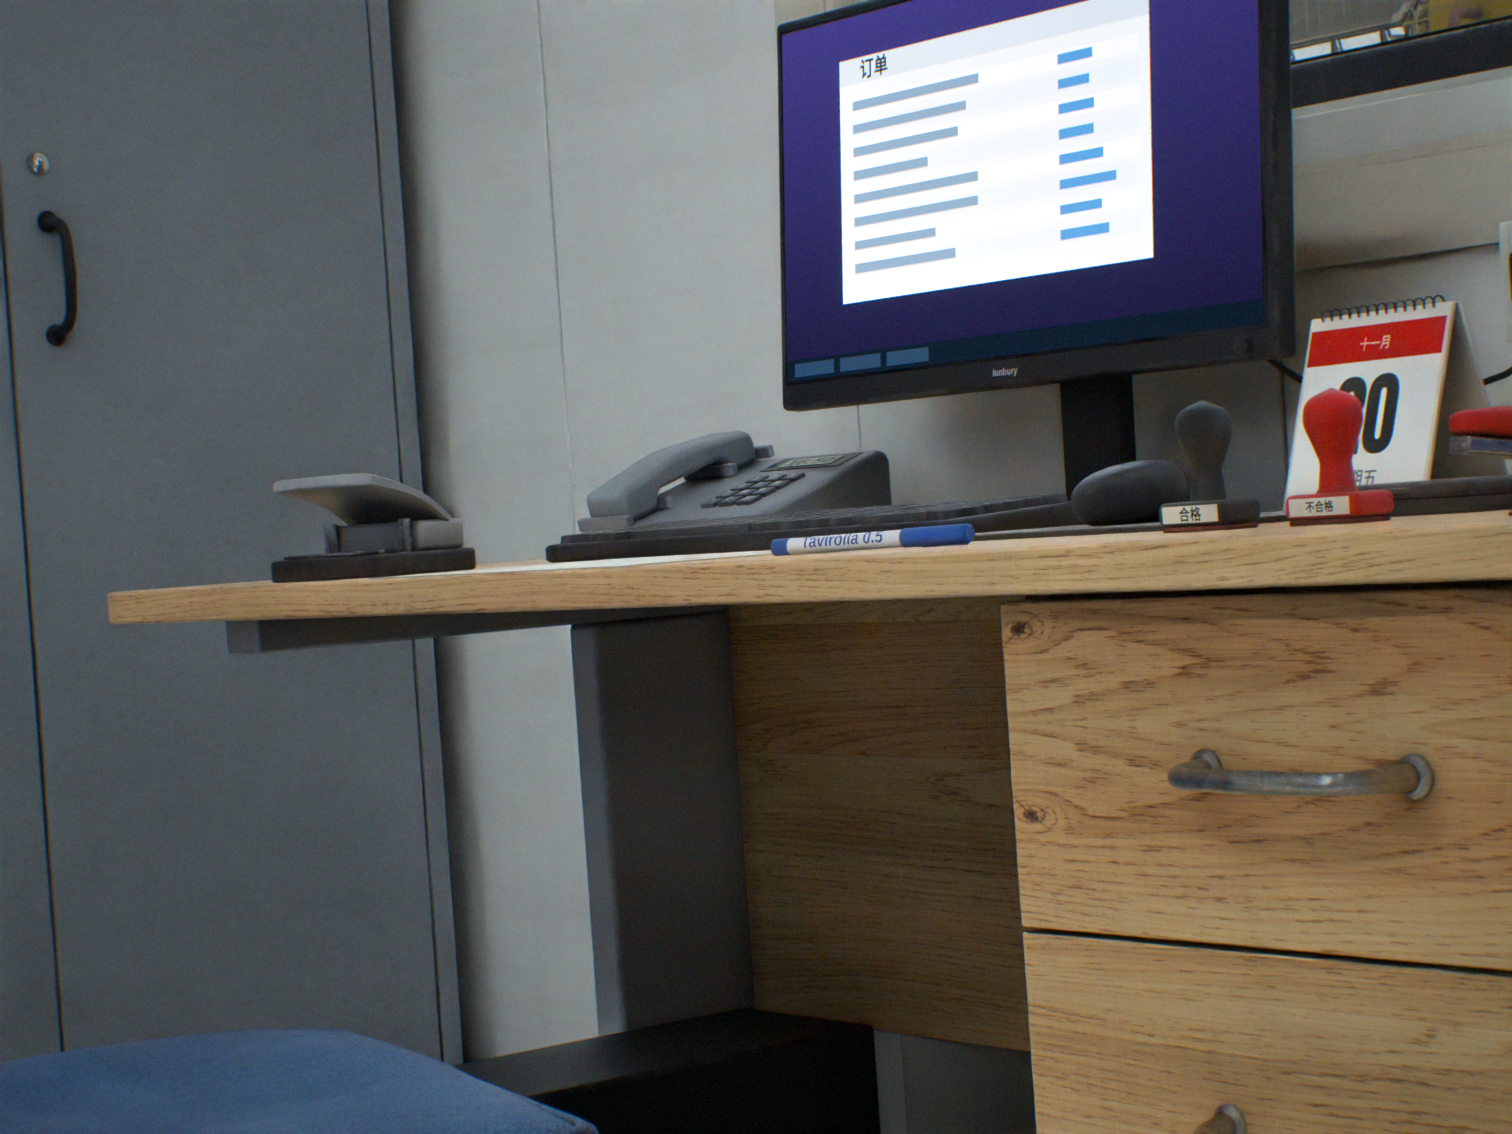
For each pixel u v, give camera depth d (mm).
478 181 3163
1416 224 2201
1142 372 2178
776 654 2564
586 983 3104
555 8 3035
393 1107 1690
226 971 3029
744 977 2614
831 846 2523
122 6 2989
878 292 2392
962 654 2382
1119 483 1811
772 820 2583
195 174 3034
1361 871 1404
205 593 2216
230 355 3052
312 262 3114
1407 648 1375
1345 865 1411
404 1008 3155
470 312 3191
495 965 3235
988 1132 2639
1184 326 2134
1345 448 1548
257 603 2157
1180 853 1494
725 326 2854
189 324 3024
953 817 2402
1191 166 2129
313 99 3120
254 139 3076
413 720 3173
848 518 2031
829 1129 2409
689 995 2577
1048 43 2243
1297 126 2323
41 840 2910
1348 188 2248
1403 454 1933
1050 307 2240
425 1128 1636
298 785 3085
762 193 2798
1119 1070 1537
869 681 2472
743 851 2617
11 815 2892
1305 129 2317
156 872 2984
